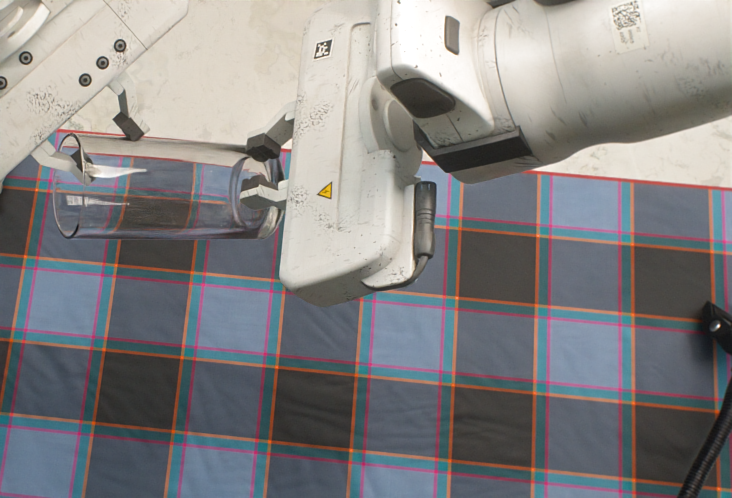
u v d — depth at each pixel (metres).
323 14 0.589
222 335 0.973
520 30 0.451
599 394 0.945
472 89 0.453
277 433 0.944
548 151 0.464
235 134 1.033
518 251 0.987
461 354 0.960
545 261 0.983
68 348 0.974
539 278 0.978
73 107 0.564
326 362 0.962
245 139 1.031
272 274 0.988
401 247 0.494
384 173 0.504
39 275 0.996
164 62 1.058
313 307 0.977
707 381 0.945
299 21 1.067
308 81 0.574
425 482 0.927
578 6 0.429
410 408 0.947
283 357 0.965
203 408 0.953
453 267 0.984
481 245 0.990
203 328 0.975
